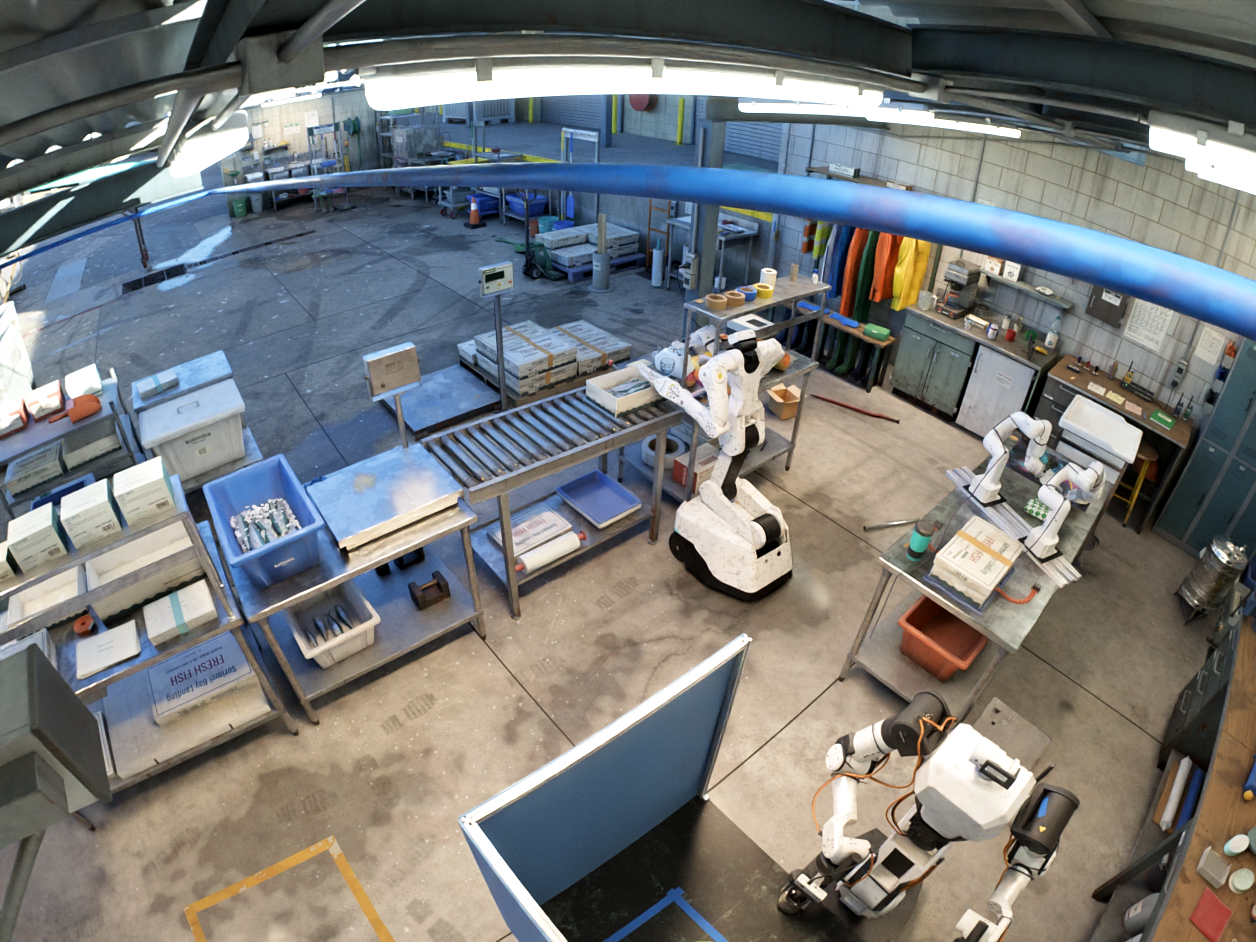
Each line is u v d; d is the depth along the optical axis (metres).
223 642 2.727
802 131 5.846
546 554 3.382
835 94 1.279
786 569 3.590
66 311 7.665
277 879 2.121
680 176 0.337
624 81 0.946
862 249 5.625
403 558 3.405
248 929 1.911
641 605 3.537
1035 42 1.134
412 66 0.724
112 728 2.288
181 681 2.508
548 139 11.479
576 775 1.261
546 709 2.965
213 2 0.681
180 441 3.447
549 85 0.874
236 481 2.591
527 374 5.012
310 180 0.904
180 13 0.726
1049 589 2.425
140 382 3.703
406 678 3.061
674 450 4.330
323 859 2.234
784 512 4.224
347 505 2.673
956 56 1.314
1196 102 0.892
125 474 1.819
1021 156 4.274
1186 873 1.300
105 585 1.766
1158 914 1.244
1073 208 4.109
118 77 1.191
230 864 2.131
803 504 4.298
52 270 9.946
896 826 1.574
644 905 1.613
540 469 3.046
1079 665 3.096
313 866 2.200
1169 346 3.857
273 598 2.324
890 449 4.892
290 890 2.092
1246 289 0.145
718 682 1.492
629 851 1.757
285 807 2.405
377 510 2.654
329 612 3.070
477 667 3.148
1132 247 0.177
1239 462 3.318
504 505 2.960
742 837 1.794
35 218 1.782
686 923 1.565
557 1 0.852
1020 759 1.275
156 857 2.068
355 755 2.674
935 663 2.786
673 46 0.891
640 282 7.747
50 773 0.378
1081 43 1.045
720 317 3.243
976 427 5.034
